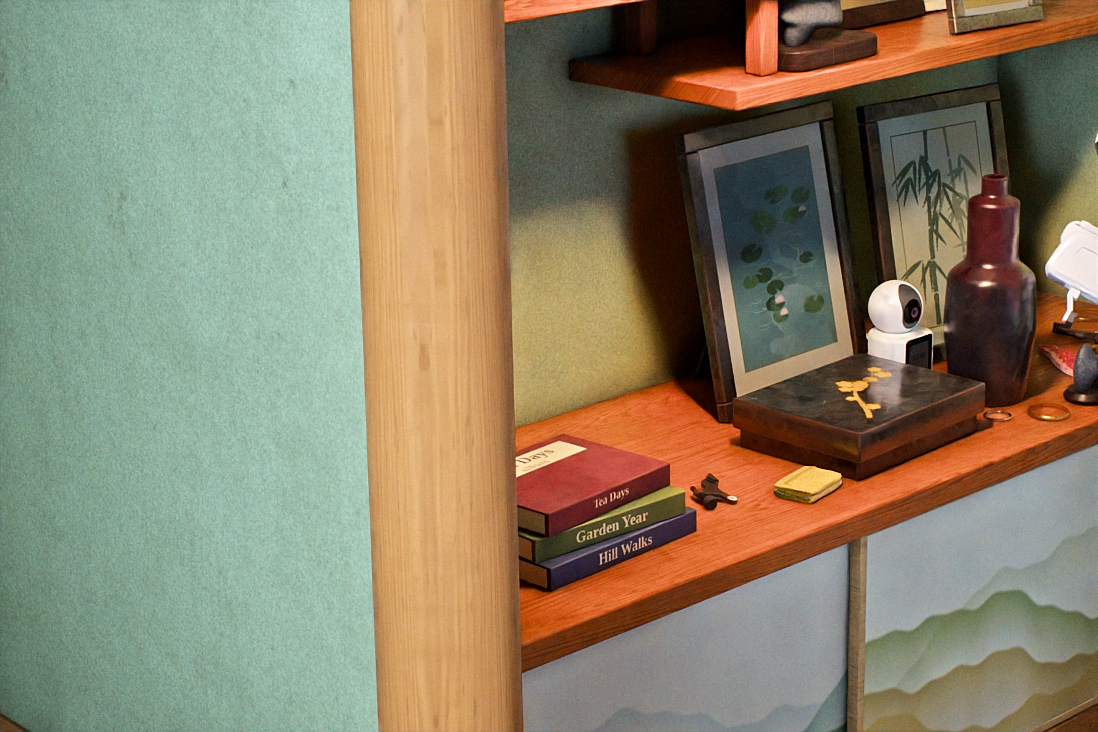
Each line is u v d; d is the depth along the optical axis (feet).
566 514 8.836
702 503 9.628
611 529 9.011
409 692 6.390
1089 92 12.005
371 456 6.318
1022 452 10.176
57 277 7.538
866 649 9.853
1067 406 10.693
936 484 9.808
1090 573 10.887
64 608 7.987
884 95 11.835
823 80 9.951
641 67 10.117
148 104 6.912
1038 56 12.195
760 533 9.299
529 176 10.331
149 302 7.146
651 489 9.200
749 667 9.474
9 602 8.289
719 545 9.189
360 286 6.218
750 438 10.211
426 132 5.915
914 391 10.237
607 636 8.641
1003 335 10.548
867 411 9.995
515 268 10.388
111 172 7.151
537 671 8.655
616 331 10.895
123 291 7.247
